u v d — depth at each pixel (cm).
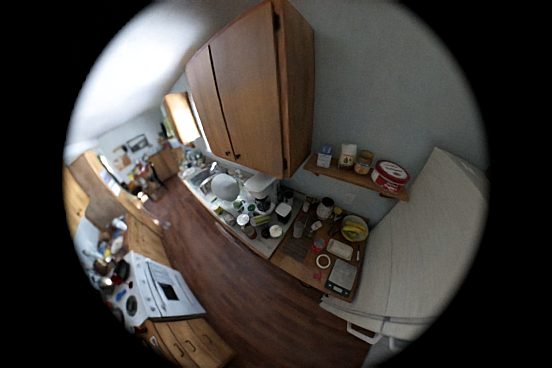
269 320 77.7
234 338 58.1
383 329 12.8
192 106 125.0
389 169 41.5
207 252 144.6
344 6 17.2
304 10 25.4
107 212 68.1
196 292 96.1
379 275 35.9
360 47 27.5
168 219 191.3
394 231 41.8
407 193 41.0
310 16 26.8
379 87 33.7
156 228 152.3
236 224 91.0
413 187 37.1
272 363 36.1
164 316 33.1
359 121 47.9
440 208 18.3
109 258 38.0
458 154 19.7
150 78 65.5
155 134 266.5
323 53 37.3
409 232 30.6
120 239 62.2
